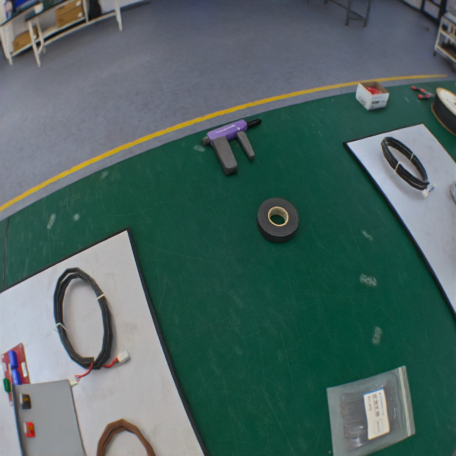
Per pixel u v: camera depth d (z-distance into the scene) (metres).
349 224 0.592
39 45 3.899
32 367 0.396
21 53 3.886
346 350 0.444
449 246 0.542
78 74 2.805
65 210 0.613
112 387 0.398
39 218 0.600
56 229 0.582
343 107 0.850
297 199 0.629
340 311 0.485
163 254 0.552
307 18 3.800
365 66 2.897
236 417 0.391
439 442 0.316
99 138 2.067
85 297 0.485
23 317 0.448
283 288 0.513
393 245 0.560
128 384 0.404
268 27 3.407
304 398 0.404
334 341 0.454
